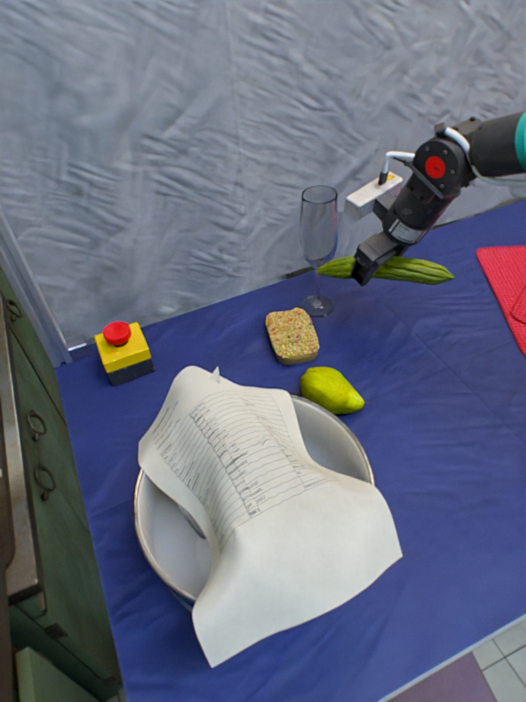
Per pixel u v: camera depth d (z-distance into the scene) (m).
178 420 0.543
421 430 0.707
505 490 0.639
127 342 0.785
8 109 0.615
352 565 0.456
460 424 0.711
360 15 0.711
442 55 0.806
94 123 0.657
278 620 0.435
